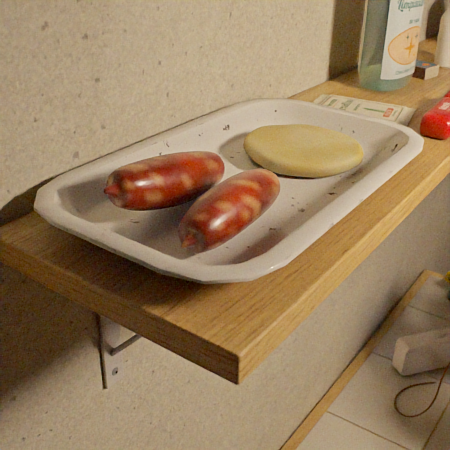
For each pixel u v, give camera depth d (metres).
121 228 0.396
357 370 1.177
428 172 0.498
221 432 0.795
